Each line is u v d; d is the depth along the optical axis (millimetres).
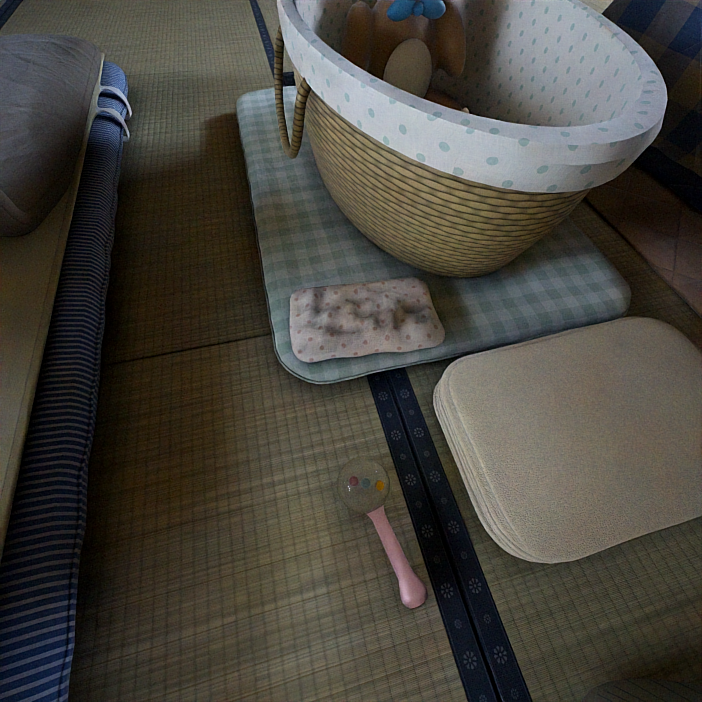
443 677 339
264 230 613
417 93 662
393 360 484
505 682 337
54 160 539
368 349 460
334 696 330
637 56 411
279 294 535
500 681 338
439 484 434
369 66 633
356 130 418
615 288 558
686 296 601
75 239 549
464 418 404
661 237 682
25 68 664
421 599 348
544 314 526
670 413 406
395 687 334
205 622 357
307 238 600
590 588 380
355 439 462
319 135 521
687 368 444
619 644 355
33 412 395
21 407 386
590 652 351
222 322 560
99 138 717
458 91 770
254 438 460
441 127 324
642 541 405
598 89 468
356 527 407
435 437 466
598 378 431
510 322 515
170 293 590
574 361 446
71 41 752
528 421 399
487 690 334
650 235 684
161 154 814
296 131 511
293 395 494
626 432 393
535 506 354
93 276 527
